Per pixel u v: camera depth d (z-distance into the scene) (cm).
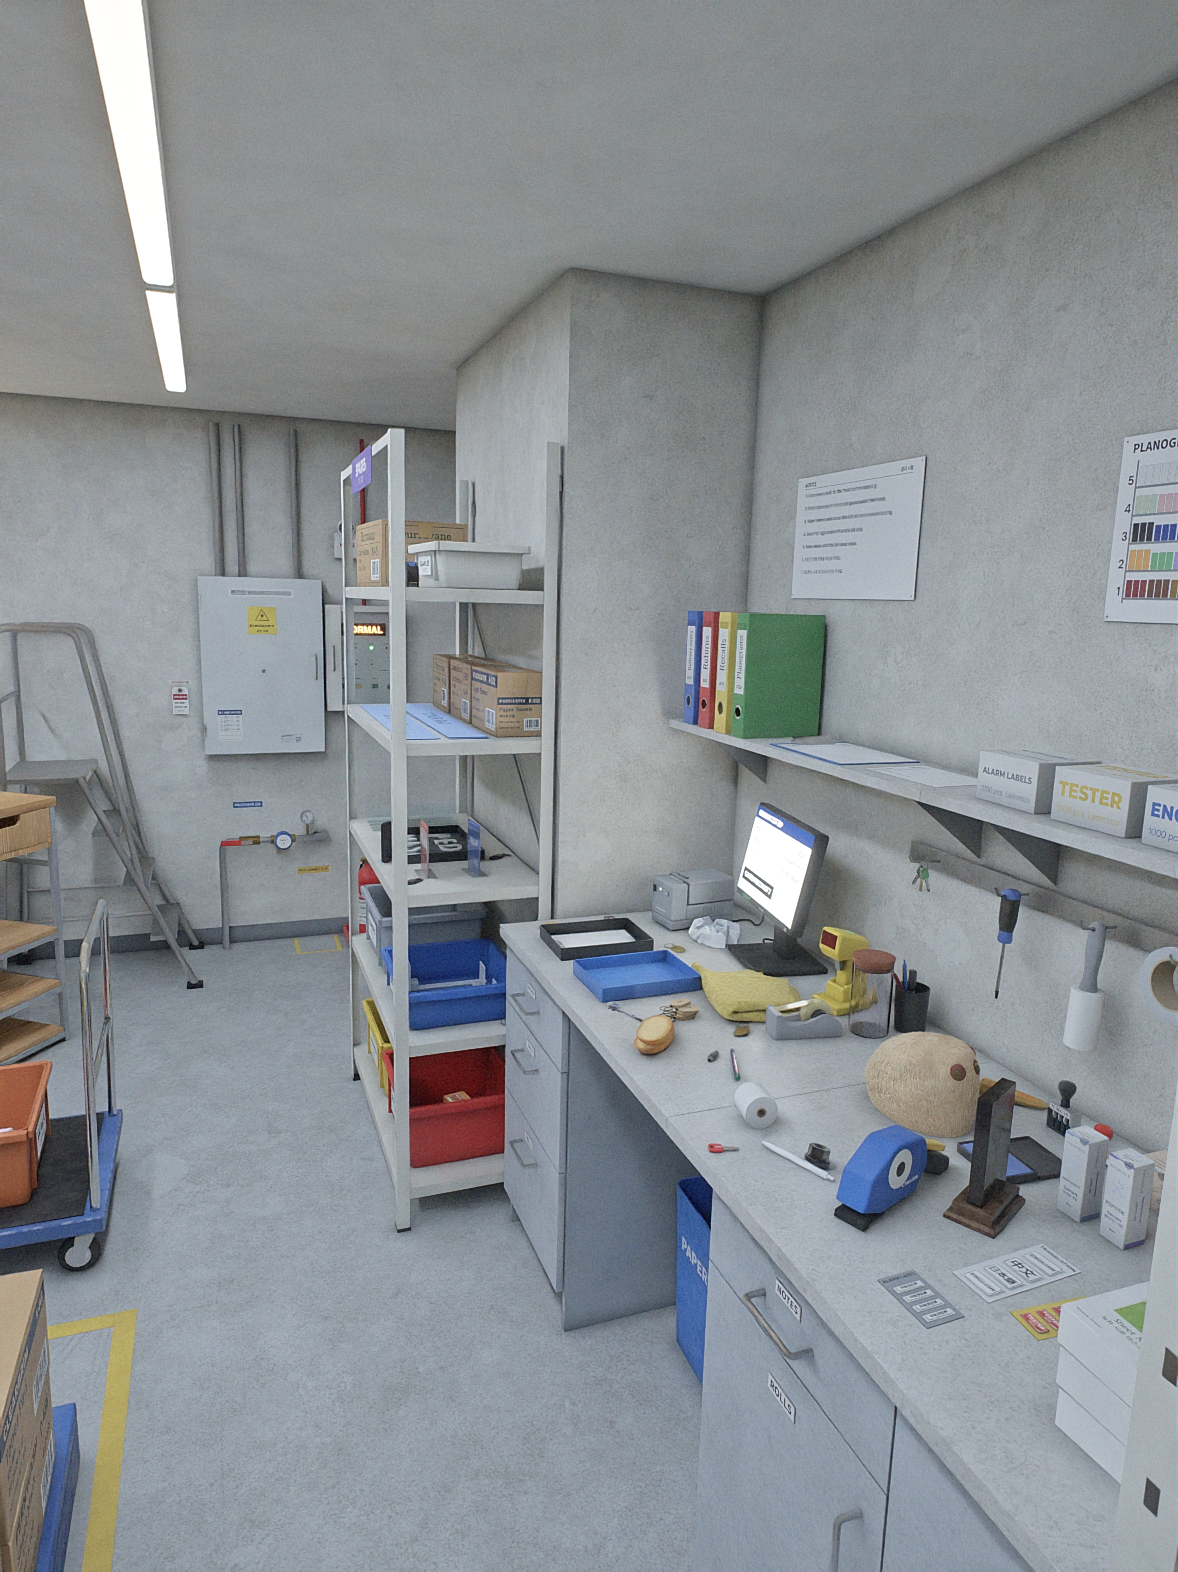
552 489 263.9
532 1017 257.7
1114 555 169.8
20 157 197.2
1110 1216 144.2
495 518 328.8
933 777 195.8
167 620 480.1
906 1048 174.6
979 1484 104.5
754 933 275.1
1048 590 184.2
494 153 189.5
